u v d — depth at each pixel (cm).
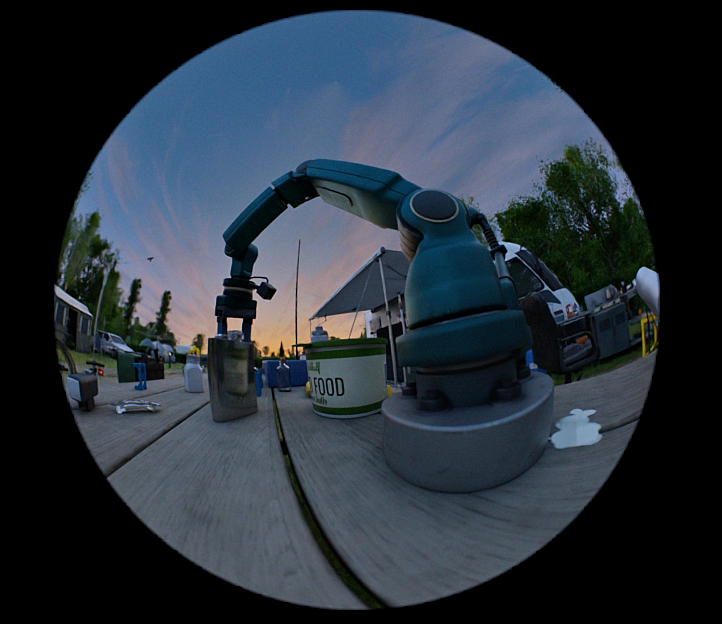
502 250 37.2
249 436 13.5
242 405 20.0
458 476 5.1
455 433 6.0
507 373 8.1
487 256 10.4
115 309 540.6
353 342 23.7
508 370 8.1
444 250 10.9
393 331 221.6
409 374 141.2
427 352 9.7
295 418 21.6
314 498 5.9
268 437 14.2
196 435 9.9
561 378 108.3
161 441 5.6
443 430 6.5
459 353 8.3
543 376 7.5
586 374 70.8
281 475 7.9
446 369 9.9
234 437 12.4
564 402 7.0
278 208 25.7
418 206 12.8
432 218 12.3
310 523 34.9
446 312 10.2
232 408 18.0
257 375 36.2
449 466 5.6
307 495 6.3
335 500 5.9
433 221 12.3
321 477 8.3
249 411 21.0
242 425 16.2
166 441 6.1
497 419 5.4
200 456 6.8
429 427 7.1
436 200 12.4
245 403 20.7
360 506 5.3
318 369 24.1
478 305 9.3
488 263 10.2
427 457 6.6
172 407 14.3
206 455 7.4
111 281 945.1
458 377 9.1
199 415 15.4
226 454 8.7
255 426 16.7
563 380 99.7
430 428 7.0
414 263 12.5
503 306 9.5
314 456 11.3
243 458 9.0
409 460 7.4
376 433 15.9
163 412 11.2
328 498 6.0
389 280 360.5
